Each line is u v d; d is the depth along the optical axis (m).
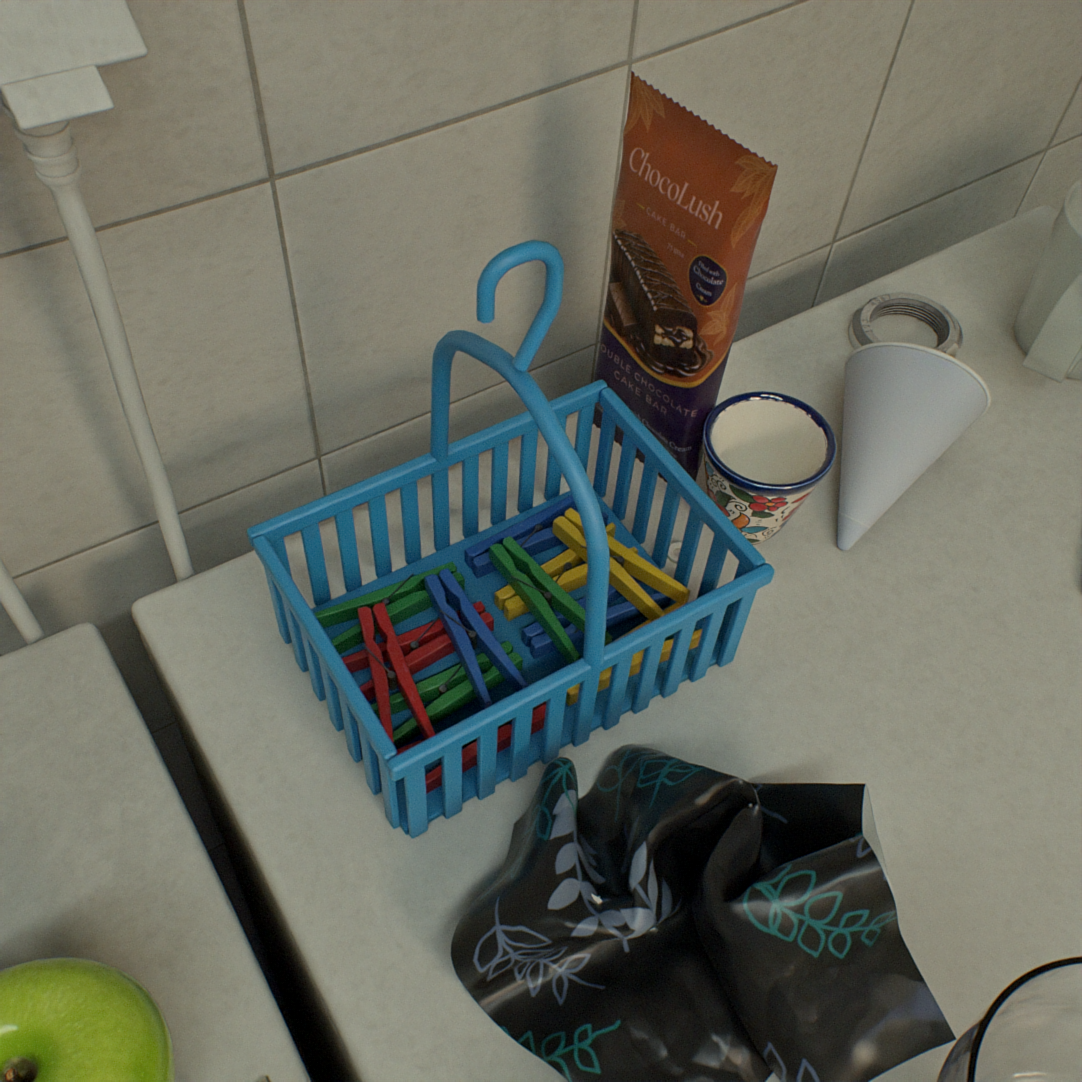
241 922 1.002
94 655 0.532
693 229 0.476
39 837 0.482
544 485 0.604
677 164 0.472
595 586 0.419
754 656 0.547
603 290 0.663
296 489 0.640
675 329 0.518
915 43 0.663
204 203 0.485
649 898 0.432
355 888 0.474
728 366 0.662
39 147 0.356
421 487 0.599
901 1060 0.430
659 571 0.543
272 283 0.531
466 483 0.544
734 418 0.563
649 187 0.484
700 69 0.584
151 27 0.426
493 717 0.441
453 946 0.436
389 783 0.452
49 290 0.476
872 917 0.412
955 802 0.509
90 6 0.315
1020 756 0.524
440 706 0.507
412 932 0.464
